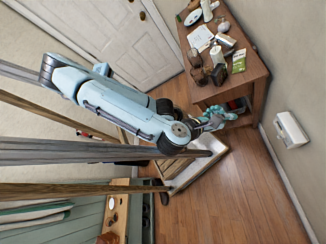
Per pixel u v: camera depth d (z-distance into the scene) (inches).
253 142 39.77
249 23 19.80
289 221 29.85
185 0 43.12
